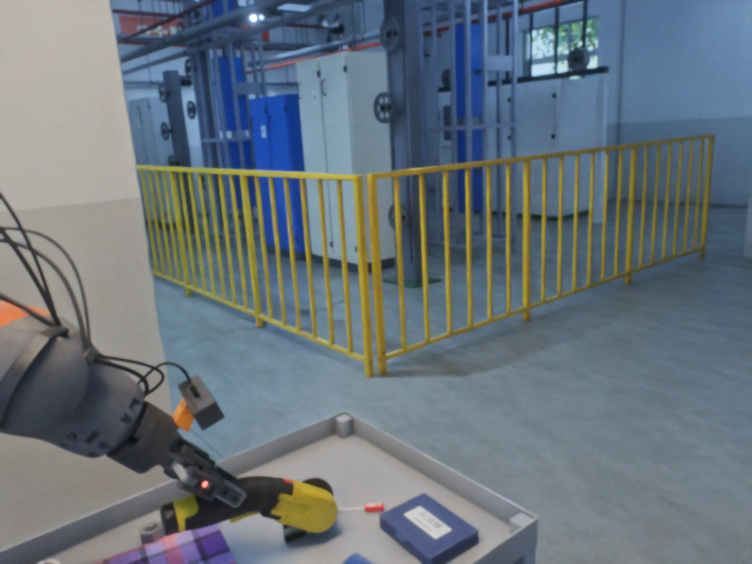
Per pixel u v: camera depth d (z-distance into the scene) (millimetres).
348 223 5754
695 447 2514
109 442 690
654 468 2379
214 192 7632
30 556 873
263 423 2913
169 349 4015
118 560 871
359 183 3118
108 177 1509
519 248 6567
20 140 1383
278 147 6390
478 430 2733
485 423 2793
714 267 5329
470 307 3790
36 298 1451
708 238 6530
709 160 5519
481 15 5627
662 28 8838
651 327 3930
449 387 3194
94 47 1448
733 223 7289
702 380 3127
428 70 12553
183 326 4489
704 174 8762
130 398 708
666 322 4008
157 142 9040
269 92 11233
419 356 3645
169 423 745
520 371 3349
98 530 927
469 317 3811
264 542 890
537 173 8312
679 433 2627
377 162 5688
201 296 5309
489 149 8881
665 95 8974
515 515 880
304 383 3347
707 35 8407
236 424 2919
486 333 3979
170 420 751
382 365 3388
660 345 3620
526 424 2765
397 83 4994
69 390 630
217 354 3871
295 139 6237
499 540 867
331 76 5520
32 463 1503
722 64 8330
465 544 845
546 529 2059
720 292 4599
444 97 9376
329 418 1174
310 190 6161
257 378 3453
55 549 893
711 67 8439
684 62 8693
